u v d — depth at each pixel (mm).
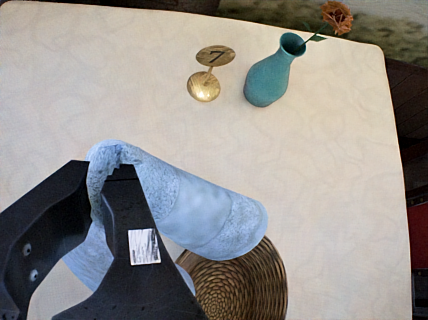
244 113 635
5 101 556
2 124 545
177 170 190
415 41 847
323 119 665
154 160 174
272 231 586
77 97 583
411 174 1572
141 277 98
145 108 602
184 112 613
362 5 739
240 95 643
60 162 549
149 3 759
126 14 638
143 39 637
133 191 131
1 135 540
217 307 531
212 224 202
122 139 579
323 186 627
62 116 570
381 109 696
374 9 748
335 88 691
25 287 111
